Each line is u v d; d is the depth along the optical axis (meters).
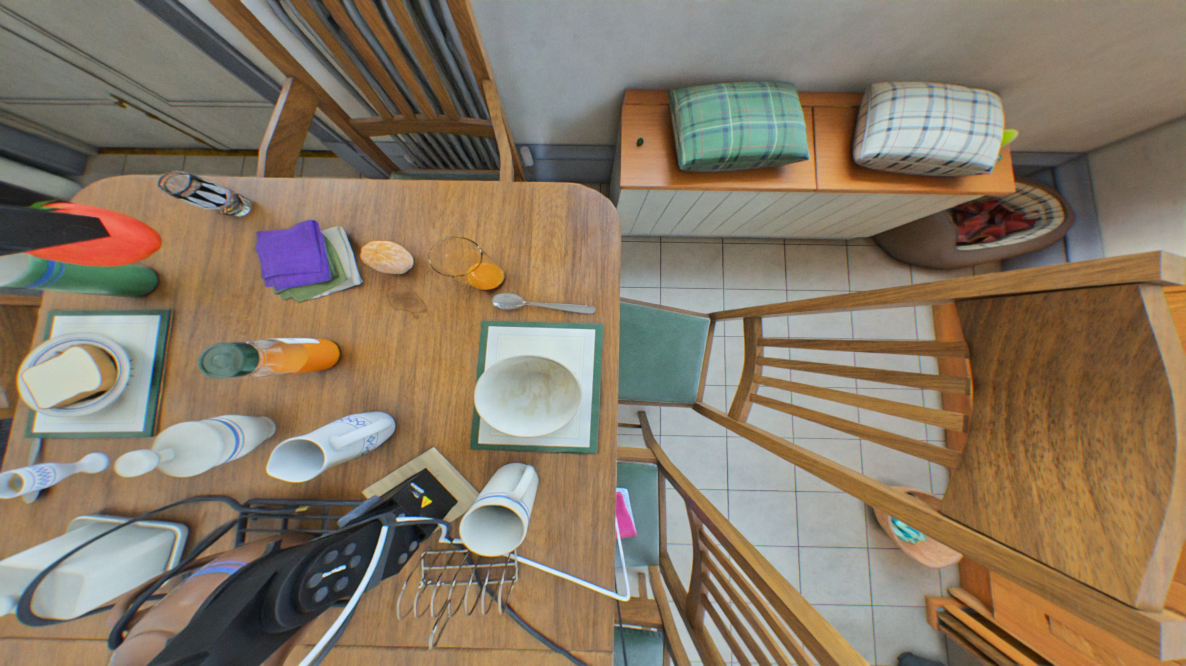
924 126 0.645
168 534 0.356
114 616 0.247
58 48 0.803
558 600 0.357
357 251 0.407
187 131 1.117
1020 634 0.872
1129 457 0.194
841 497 1.083
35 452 0.373
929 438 1.106
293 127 0.519
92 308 0.399
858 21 0.603
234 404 0.384
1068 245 1.013
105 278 0.355
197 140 1.163
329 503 0.354
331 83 0.775
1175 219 0.841
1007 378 0.254
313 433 0.293
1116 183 0.937
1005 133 0.692
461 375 0.387
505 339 0.387
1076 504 0.204
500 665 0.349
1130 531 0.182
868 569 1.056
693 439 1.108
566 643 0.352
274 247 0.390
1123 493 0.191
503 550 0.277
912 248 1.074
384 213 0.413
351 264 0.394
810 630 0.277
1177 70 0.696
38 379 0.357
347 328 0.395
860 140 0.706
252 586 0.189
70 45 0.799
